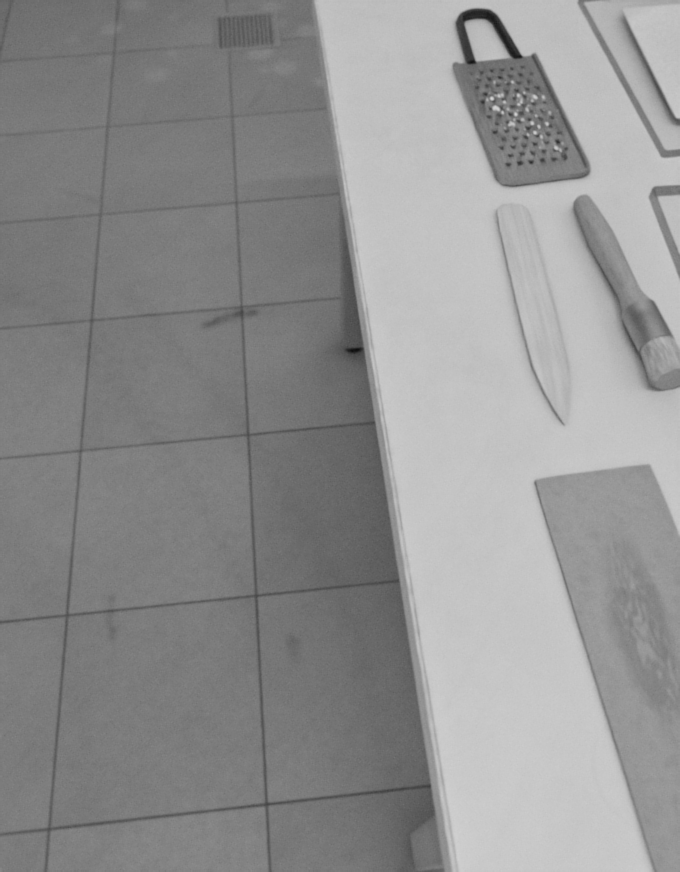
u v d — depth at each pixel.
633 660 0.300
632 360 0.380
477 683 0.300
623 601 0.314
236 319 1.501
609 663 0.301
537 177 0.444
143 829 1.037
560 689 0.298
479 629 0.311
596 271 0.411
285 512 1.281
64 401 1.408
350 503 1.287
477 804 0.277
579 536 0.329
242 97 1.867
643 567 0.321
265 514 1.280
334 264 1.572
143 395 1.411
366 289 0.408
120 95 1.881
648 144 0.464
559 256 0.417
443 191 0.446
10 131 1.817
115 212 1.666
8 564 1.242
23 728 1.109
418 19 0.538
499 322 0.394
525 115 0.476
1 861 1.021
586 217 0.418
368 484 1.305
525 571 0.323
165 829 1.037
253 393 1.408
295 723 1.105
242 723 1.106
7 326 1.504
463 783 0.281
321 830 1.032
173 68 1.934
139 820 1.043
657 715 0.290
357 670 1.142
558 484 0.342
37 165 1.752
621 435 0.357
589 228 0.414
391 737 1.092
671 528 0.330
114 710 1.119
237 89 1.884
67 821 1.044
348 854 1.017
